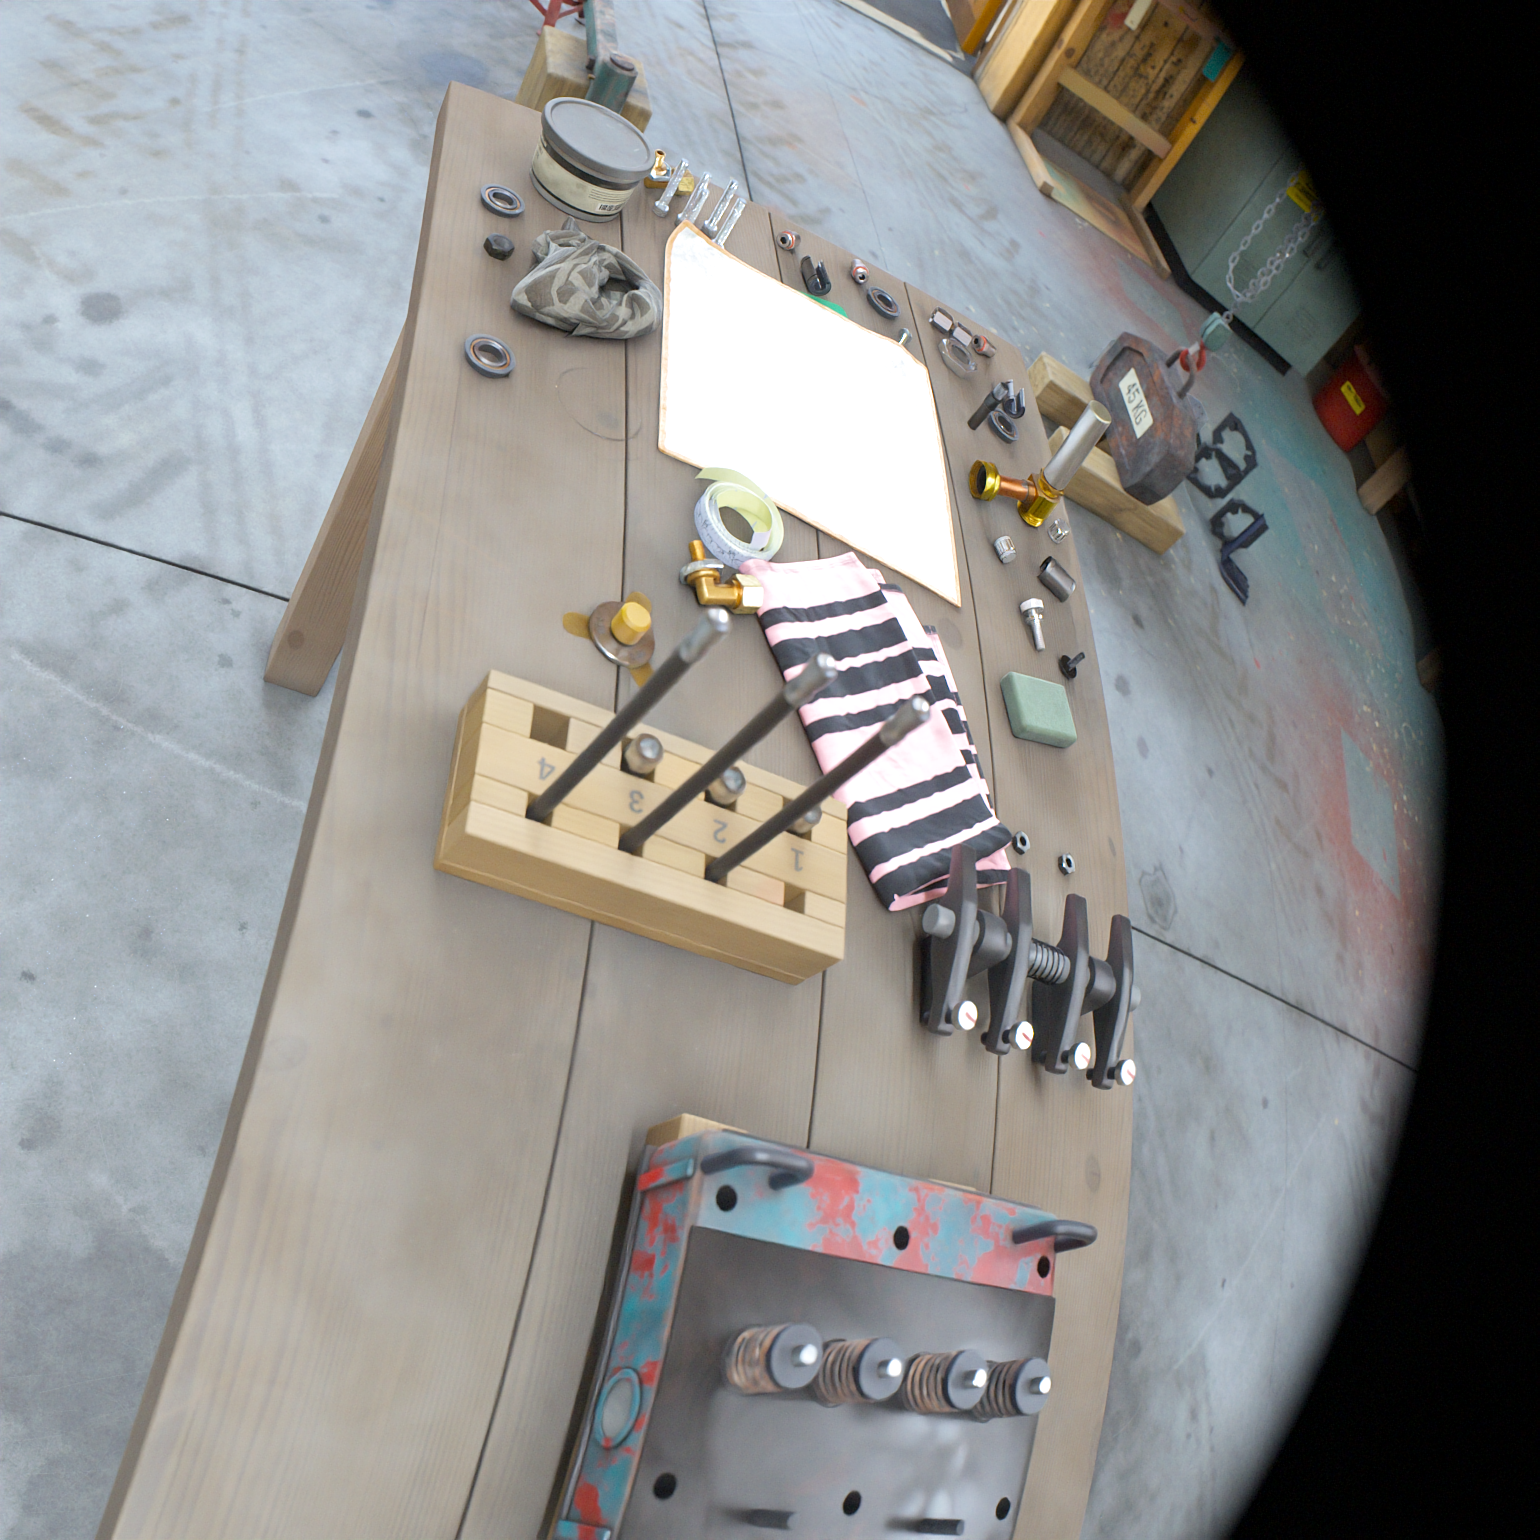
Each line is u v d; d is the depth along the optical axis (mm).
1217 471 2063
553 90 1778
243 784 1491
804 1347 369
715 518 679
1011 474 760
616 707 633
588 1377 485
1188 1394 1143
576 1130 534
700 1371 403
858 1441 387
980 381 805
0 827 1450
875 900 593
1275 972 1467
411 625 643
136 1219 1272
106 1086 1332
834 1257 422
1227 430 2161
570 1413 477
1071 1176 525
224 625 1583
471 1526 455
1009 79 2543
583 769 505
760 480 710
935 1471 378
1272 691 1763
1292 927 1511
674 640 654
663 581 671
